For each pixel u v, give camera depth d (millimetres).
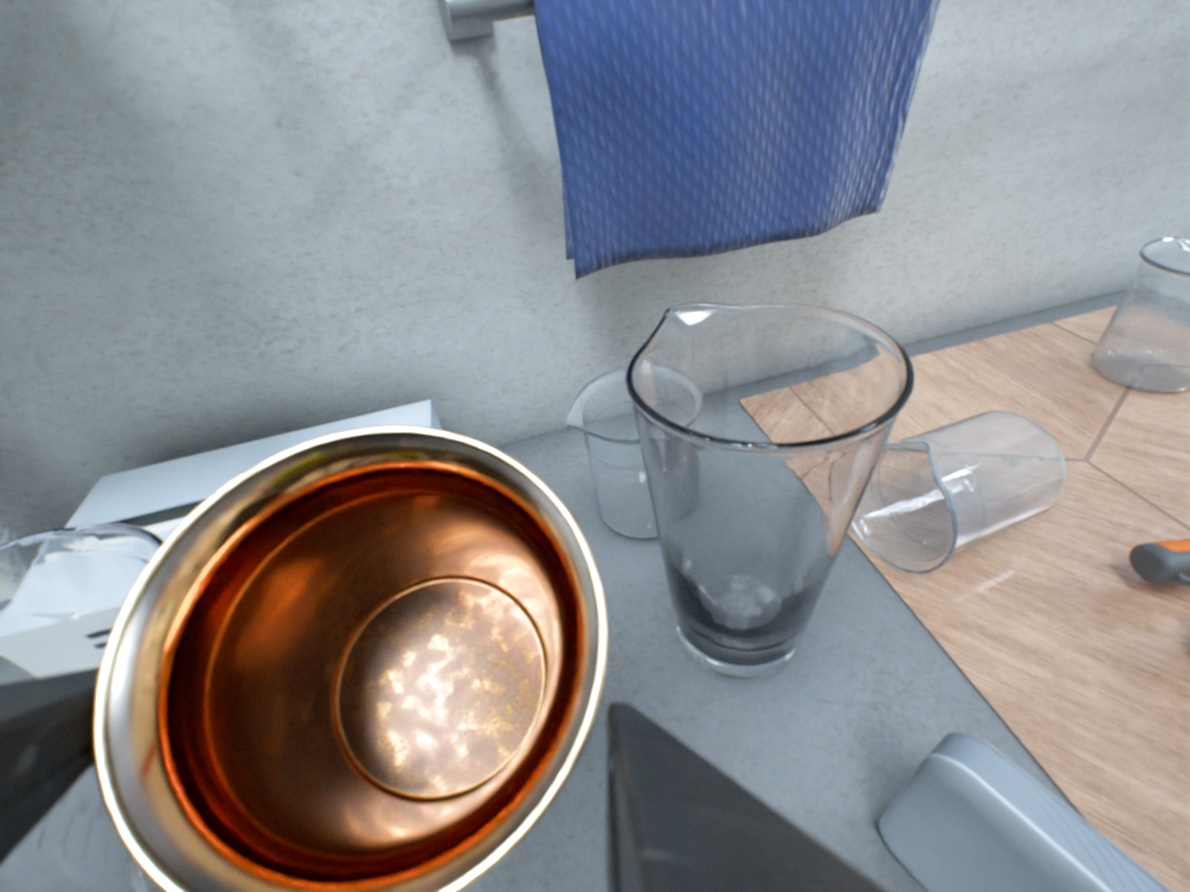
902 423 396
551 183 328
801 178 280
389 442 102
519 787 81
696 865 53
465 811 85
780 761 237
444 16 265
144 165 276
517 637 159
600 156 252
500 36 279
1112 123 395
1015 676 251
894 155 292
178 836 73
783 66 245
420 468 105
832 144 271
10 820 67
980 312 478
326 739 132
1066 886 136
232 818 79
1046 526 312
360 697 148
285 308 335
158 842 71
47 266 292
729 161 261
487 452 102
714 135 252
